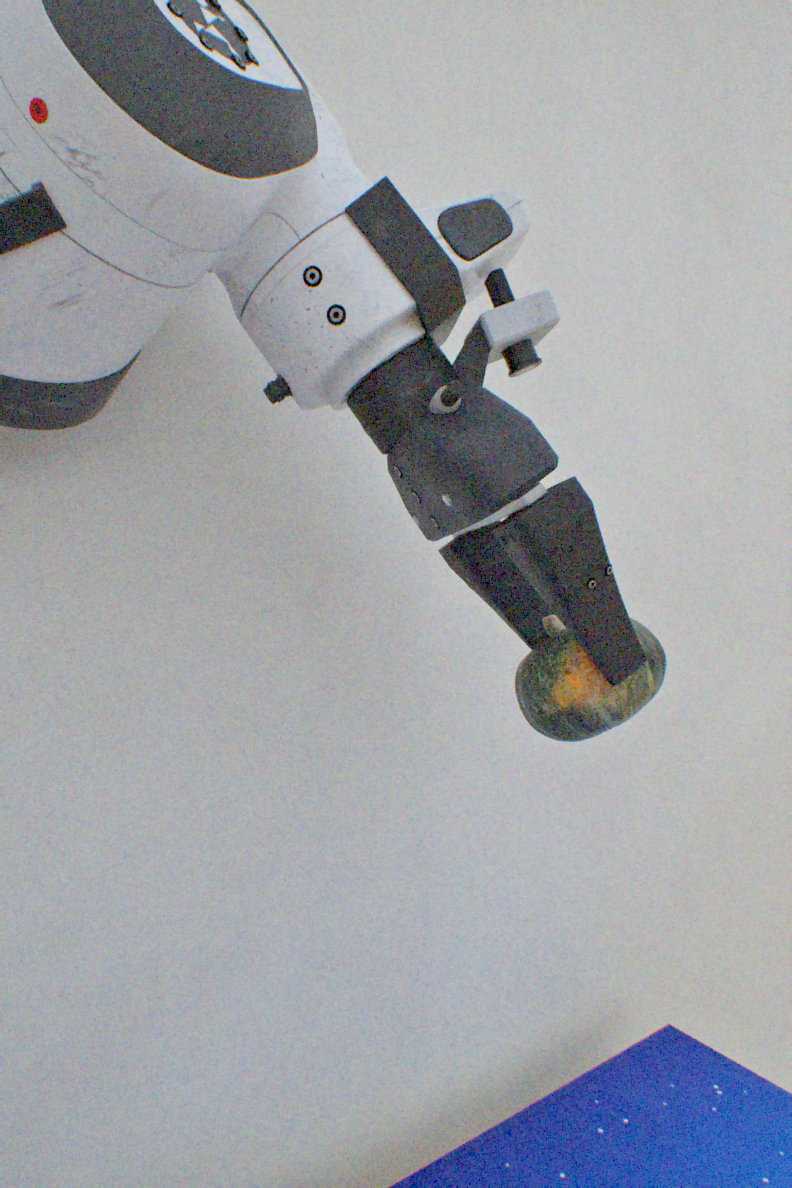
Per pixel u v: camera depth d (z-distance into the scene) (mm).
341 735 490
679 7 638
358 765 497
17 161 244
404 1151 527
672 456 651
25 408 309
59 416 322
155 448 422
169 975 436
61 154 240
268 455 457
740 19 681
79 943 409
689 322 657
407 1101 527
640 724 641
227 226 274
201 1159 449
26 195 244
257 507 455
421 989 530
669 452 649
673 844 668
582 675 339
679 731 668
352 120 480
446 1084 544
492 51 536
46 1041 402
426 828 527
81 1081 412
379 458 498
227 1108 457
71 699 403
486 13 532
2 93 239
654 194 629
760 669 728
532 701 353
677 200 644
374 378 340
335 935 492
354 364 334
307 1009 483
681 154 645
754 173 699
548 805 588
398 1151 524
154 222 257
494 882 562
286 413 462
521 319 352
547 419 574
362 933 503
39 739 396
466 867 547
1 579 384
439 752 531
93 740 410
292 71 293
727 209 680
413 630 516
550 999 596
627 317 616
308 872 480
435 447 313
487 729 553
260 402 453
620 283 611
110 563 411
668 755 661
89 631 407
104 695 412
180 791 436
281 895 471
